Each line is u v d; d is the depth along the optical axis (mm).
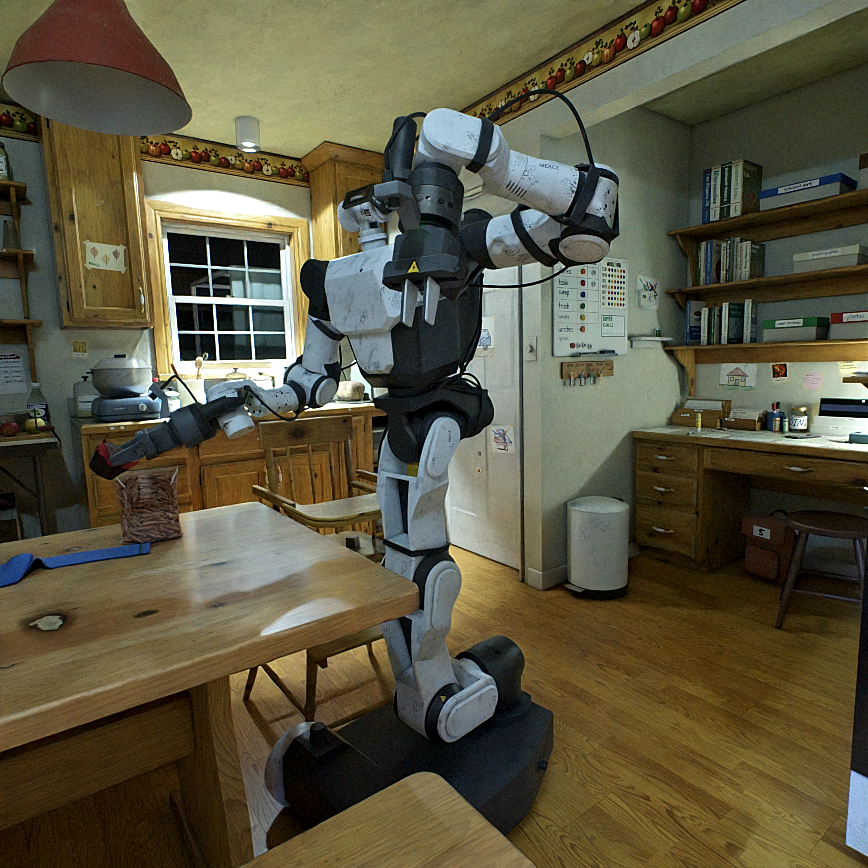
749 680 2020
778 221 2955
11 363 2849
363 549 1827
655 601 2693
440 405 1359
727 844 1347
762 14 1818
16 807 1035
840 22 2284
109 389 2669
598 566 2709
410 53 2423
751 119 3027
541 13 2169
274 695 2010
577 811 1458
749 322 2970
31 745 1056
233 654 818
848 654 2175
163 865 1333
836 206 2683
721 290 3189
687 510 2983
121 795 1557
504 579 3017
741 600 2678
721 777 1561
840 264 2579
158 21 2152
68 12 950
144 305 2883
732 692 1951
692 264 3288
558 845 1357
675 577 2978
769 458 2610
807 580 2891
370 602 959
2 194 2730
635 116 2983
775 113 2932
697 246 3302
